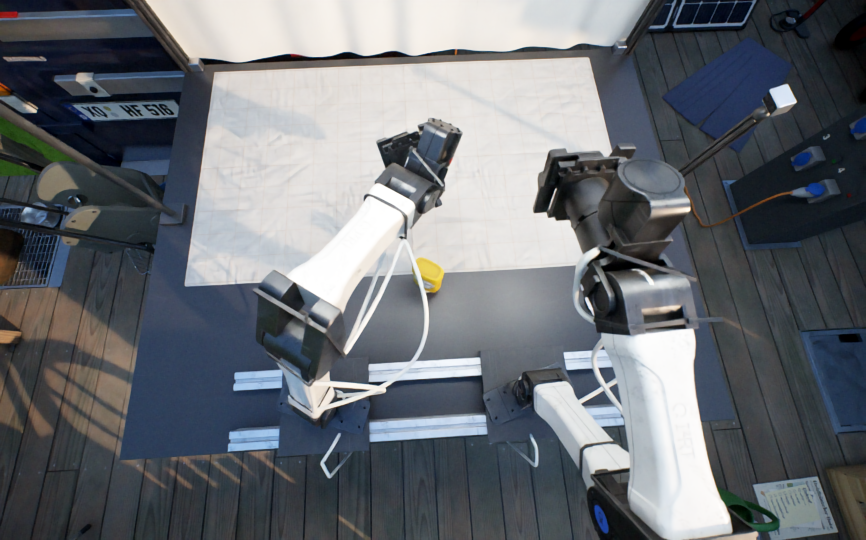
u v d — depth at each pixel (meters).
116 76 1.218
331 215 0.884
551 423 0.536
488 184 0.913
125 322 1.674
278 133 0.952
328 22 0.938
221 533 1.434
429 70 1.017
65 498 1.464
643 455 0.311
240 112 0.970
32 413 1.557
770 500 1.478
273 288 0.338
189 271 0.840
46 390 1.585
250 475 1.494
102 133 1.697
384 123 0.964
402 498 1.475
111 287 1.722
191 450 0.731
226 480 1.488
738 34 2.219
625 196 0.296
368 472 1.502
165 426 0.744
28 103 1.488
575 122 0.970
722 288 1.746
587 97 0.994
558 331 0.807
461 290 0.833
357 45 1.004
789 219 1.603
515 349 0.750
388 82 1.004
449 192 0.906
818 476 1.514
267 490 1.479
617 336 0.317
